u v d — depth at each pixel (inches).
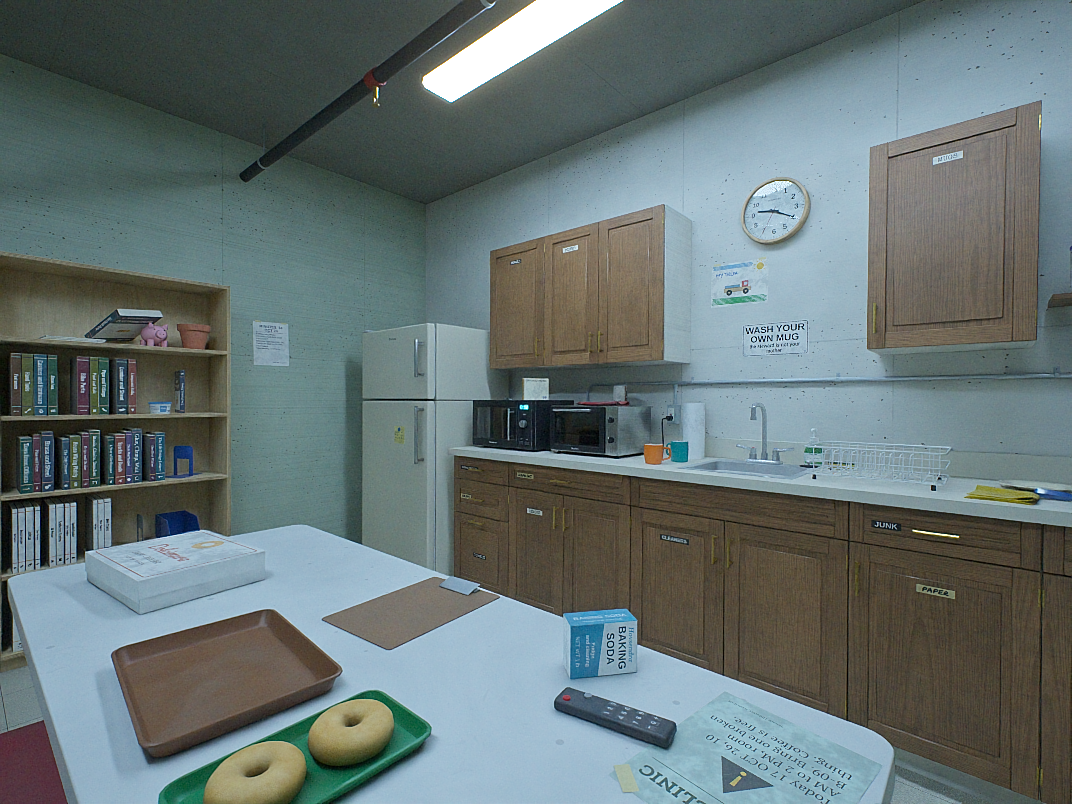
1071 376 70.22
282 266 132.67
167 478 107.18
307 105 110.43
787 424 94.59
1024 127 64.75
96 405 96.42
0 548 86.83
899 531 64.21
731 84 101.03
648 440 107.41
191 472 110.49
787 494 72.62
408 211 161.30
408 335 123.25
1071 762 54.61
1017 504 57.37
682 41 90.23
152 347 102.13
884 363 84.73
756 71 97.90
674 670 34.68
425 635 39.63
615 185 118.73
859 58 86.87
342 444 145.57
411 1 81.49
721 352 102.60
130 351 106.27
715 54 93.58
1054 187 71.72
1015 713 57.23
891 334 73.91
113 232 107.10
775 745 27.19
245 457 126.55
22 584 50.31
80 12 84.51
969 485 70.15
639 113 112.79
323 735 25.44
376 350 132.58
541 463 100.99
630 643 34.24
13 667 89.68
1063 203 71.16
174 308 114.94
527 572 105.58
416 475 121.46
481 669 34.68
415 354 117.51
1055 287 71.69
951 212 69.49
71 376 99.03
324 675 33.44
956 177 69.13
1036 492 60.89
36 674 34.46
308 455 138.30
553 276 115.53
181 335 109.53
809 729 28.58
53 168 100.23
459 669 34.67
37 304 98.50
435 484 120.76
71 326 102.14
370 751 25.40
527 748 26.88
